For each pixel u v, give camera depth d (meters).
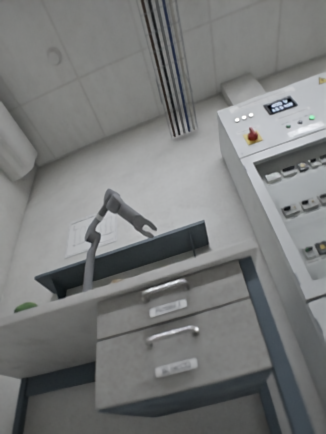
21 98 2.013
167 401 0.630
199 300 0.649
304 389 0.948
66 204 2.031
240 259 0.689
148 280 0.703
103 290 0.727
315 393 0.930
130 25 1.782
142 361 0.606
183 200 1.681
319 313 0.791
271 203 1.076
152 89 2.142
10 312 1.589
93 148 2.382
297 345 1.037
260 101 1.493
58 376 1.194
